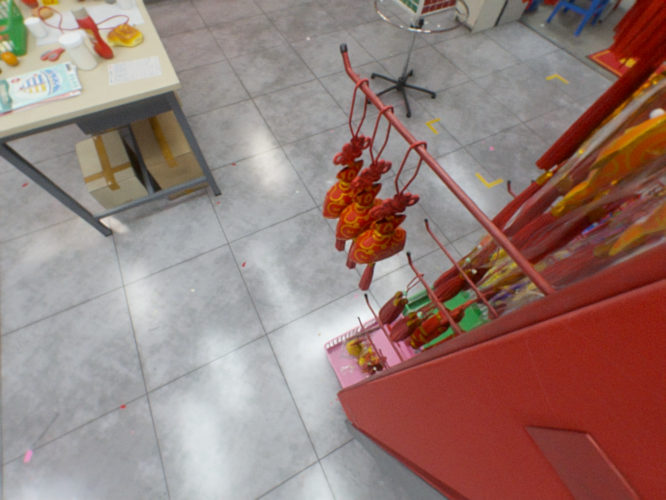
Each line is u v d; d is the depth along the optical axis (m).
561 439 0.098
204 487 1.196
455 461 0.207
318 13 2.961
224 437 1.277
